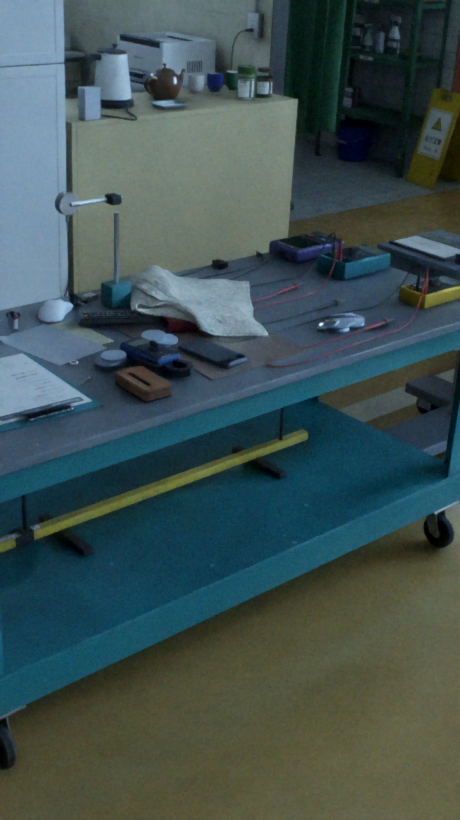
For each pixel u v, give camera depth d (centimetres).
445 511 314.8
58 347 248.5
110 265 453.9
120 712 247.6
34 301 435.5
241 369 241.8
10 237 417.8
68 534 266.8
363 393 413.9
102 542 267.6
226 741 240.8
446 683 262.3
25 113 403.3
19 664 224.4
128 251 457.5
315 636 276.5
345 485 299.4
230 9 586.4
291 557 270.6
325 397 408.9
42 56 399.4
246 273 303.9
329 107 621.3
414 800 227.7
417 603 291.6
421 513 303.3
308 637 276.0
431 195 699.1
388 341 262.1
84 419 216.0
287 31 579.7
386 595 294.3
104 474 298.6
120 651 241.1
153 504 285.3
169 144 451.8
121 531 272.6
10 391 225.4
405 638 277.5
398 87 759.0
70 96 702.9
